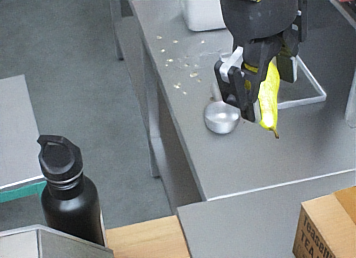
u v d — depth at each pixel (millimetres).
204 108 1069
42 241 464
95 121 2464
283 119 1098
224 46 1290
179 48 1287
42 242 463
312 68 1222
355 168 997
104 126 2439
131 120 2466
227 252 867
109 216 2067
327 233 744
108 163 2270
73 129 2427
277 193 956
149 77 1864
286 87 1167
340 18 1336
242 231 897
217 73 550
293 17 531
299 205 935
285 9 515
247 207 934
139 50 2479
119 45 2744
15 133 1244
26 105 1316
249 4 502
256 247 874
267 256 861
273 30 525
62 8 3198
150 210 2085
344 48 1277
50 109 2530
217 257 861
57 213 687
